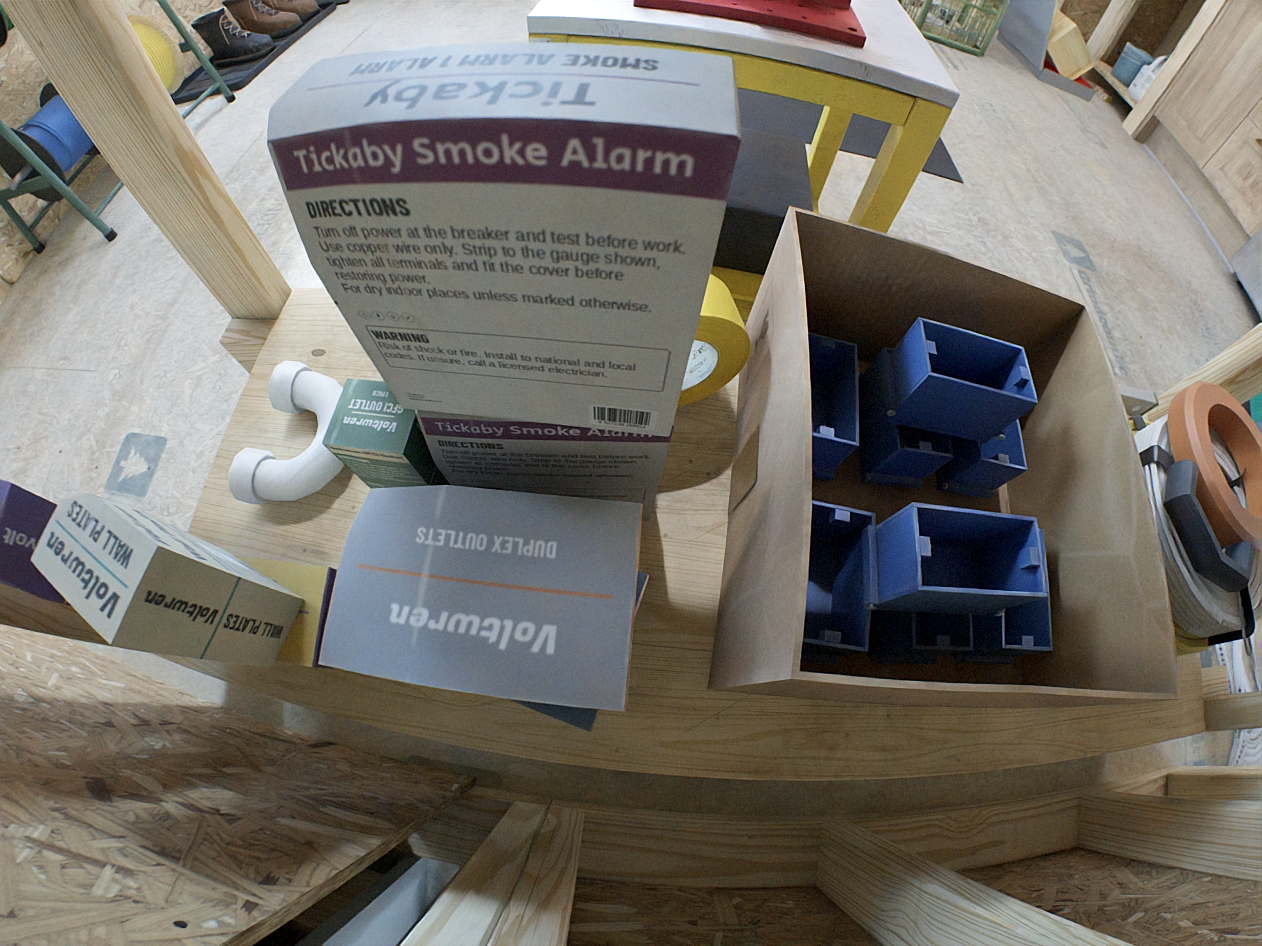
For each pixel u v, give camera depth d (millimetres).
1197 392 325
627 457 310
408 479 358
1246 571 256
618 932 338
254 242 447
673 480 442
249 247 441
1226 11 730
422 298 183
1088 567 315
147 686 476
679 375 216
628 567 260
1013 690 219
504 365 222
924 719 362
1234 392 382
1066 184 1093
